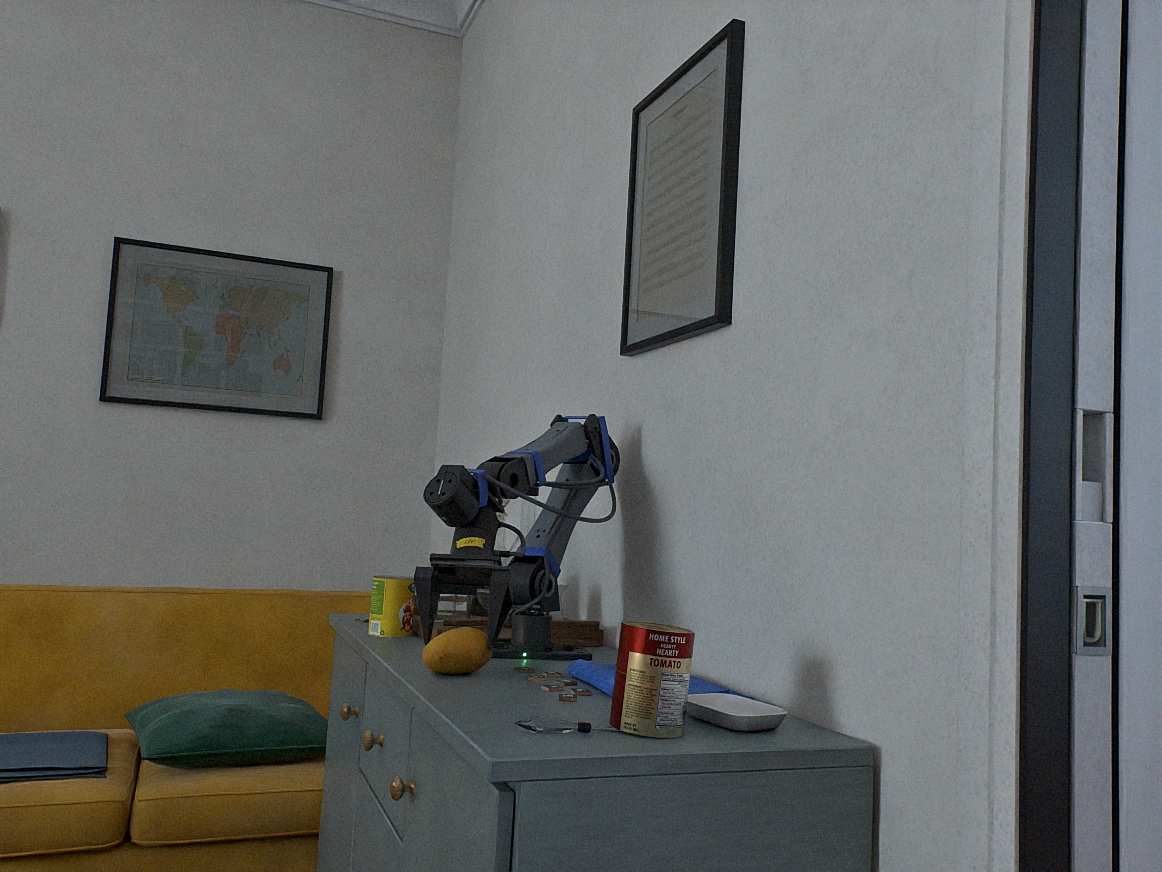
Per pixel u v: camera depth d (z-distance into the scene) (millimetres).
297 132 3081
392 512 3119
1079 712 910
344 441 3078
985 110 971
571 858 927
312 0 3109
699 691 1223
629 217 1773
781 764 1014
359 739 1626
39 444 2778
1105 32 969
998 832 893
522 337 2398
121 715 2611
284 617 2813
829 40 1263
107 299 2860
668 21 1737
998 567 916
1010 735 888
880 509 1092
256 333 2989
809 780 1025
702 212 1524
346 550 3062
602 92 2016
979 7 992
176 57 2966
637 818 953
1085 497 933
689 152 1584
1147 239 968
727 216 1445
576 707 1168
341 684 1858
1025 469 902
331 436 3065
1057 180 931
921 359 1049
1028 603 890
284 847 2139
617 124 1924
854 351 1159
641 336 1698
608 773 945
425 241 3208
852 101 1205
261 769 2210
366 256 3136
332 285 3092
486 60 2964
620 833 946
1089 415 962
